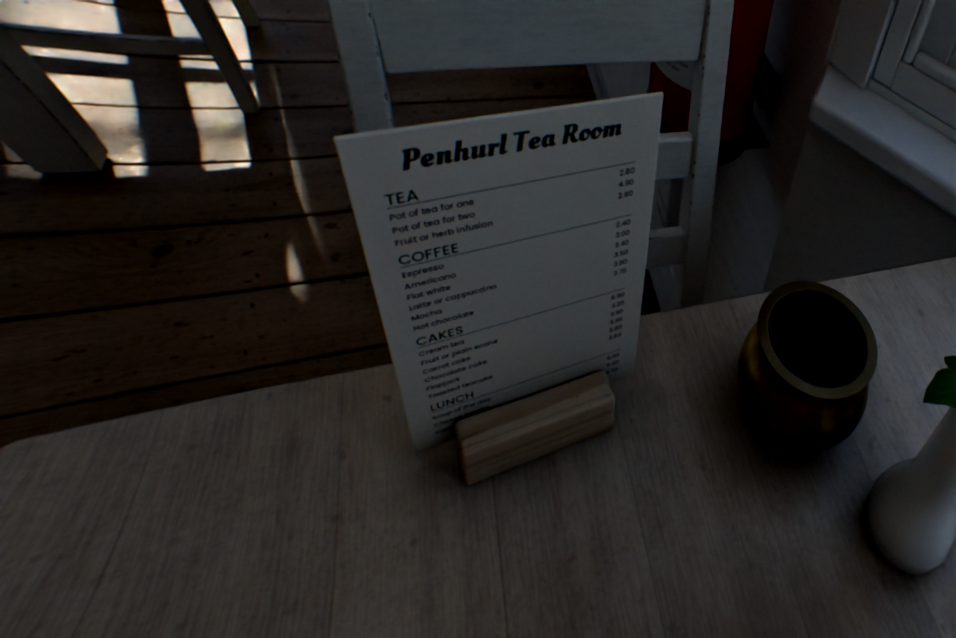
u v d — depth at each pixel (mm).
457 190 309
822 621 412
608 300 413
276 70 1743
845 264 876
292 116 1654
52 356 1208
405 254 317
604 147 336
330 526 389
